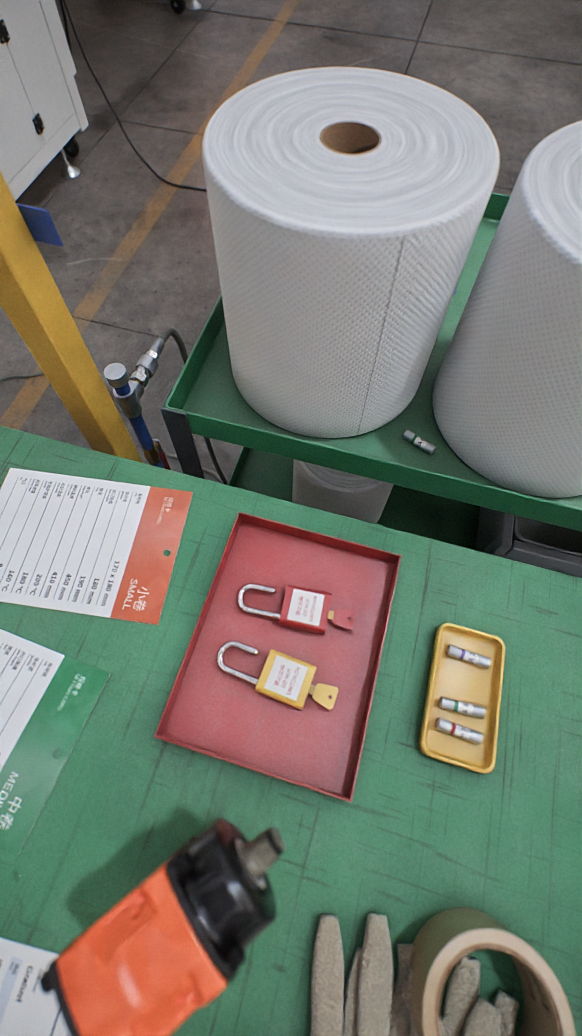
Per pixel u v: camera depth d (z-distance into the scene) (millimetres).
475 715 412
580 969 348
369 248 328
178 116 2339
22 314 440
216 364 576
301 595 448
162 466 823
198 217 2000
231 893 218
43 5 1727
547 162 355
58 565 478
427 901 365
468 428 483
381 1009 324
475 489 474
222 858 227
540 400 396
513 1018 330
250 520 491
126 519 501
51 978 210
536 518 488
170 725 415
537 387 389
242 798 393
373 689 410
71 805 390
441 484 484
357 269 342
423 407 551
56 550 485
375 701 427
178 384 521
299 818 387
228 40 2690
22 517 501
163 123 2311
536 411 407
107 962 209
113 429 615
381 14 2853
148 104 2385
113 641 447
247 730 414
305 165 351
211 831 242
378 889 368
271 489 879
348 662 439
